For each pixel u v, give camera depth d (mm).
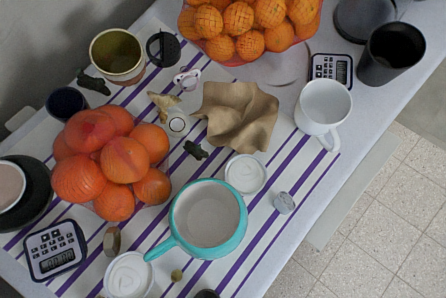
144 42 697
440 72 1651
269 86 675
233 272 578
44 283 573
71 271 578
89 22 744
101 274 576
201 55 691
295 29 632
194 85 673
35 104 770
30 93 740
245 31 624
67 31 714
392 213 1472
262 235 595
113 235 552
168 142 595
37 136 640
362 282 1397
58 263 563
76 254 564
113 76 597
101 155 507
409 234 1450
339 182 625
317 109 649
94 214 602
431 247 1438
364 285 1394
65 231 574
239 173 597
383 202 1484
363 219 1463
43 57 708
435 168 1527
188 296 568
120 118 582
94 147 520
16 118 666
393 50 657
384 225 1458
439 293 1393
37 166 609
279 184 620
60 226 576
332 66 661
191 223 585
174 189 615
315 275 1400
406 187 1503
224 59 657
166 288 571
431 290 1395
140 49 633
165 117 632
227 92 640
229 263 582
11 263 583
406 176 1516
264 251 587
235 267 580
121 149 486
